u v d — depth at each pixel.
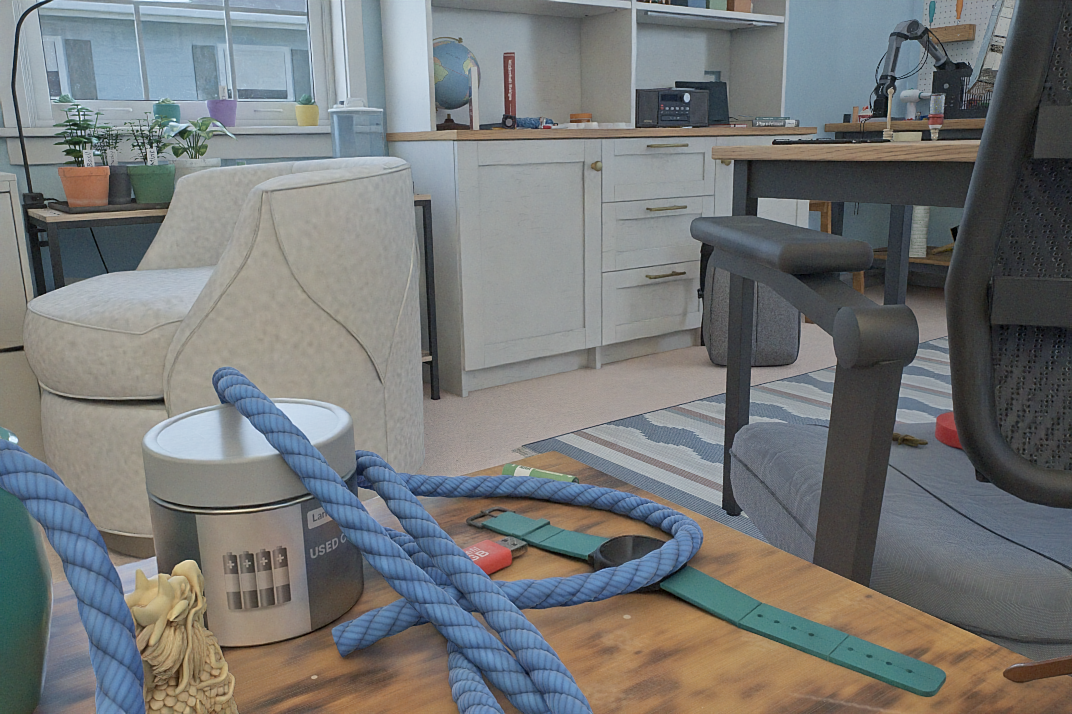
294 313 1.578
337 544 0.346
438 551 0.331
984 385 0.558
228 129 2.564
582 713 0.260
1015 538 0.664
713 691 0.302
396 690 0.306
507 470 0.485
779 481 0.799
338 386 1.659
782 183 1.608
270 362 1.574
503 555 0.389
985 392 0.559
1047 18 0.479
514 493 0.466
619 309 3.045
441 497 0.472
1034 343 0.561
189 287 1.722
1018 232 0.544
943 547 0.621
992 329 0.567
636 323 3.093
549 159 2.751
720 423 2.429
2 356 1.847
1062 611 0.573
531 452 2.247
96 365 1.558
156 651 0.238
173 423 0.362
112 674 0.219
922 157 1.346
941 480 0.787
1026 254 0.548
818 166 1.541
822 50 4.085
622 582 0.344
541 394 2.759
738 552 0.403
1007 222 0.544
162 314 1.576
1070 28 0.487
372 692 0.305
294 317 1.579
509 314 2.778
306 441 0.316
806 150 1.511
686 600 0.356
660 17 3.261
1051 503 0.558
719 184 3.209
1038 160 0.522
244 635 0.331
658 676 0.311
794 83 4.014
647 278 3.085
